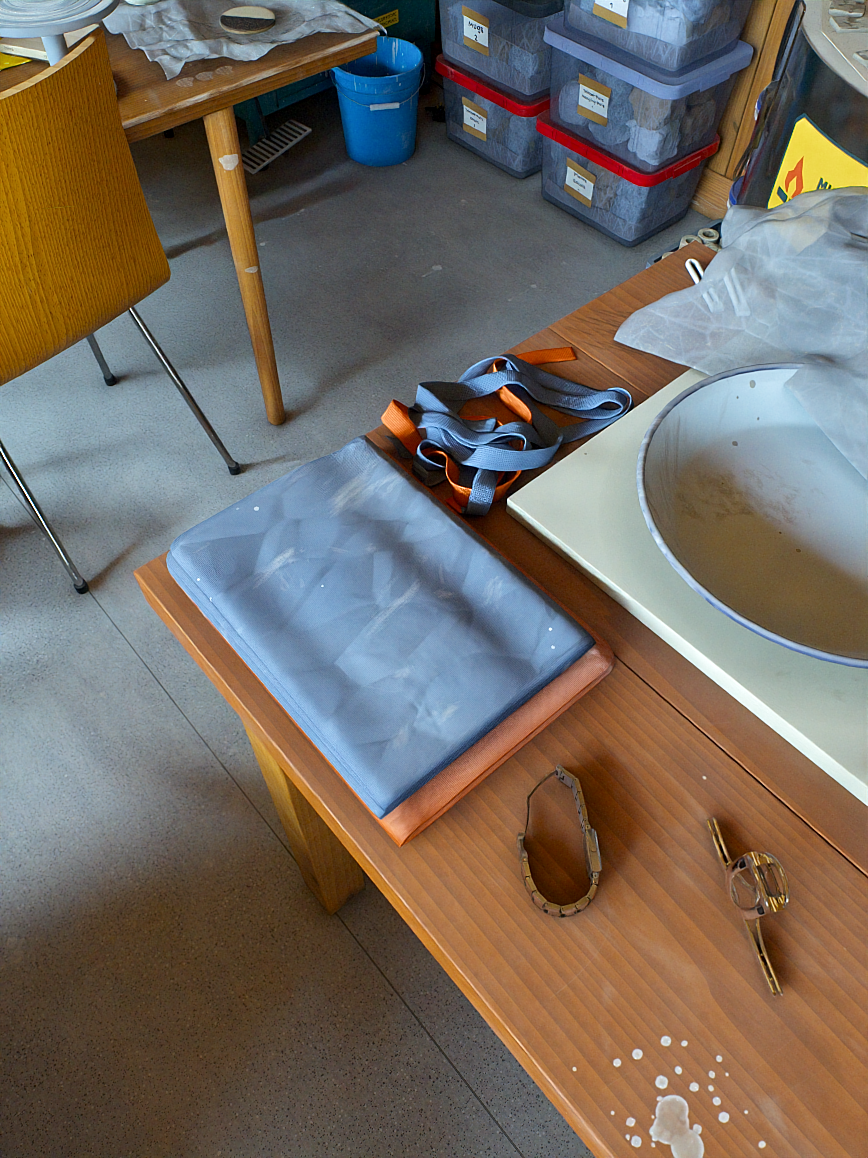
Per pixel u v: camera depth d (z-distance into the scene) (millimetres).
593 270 2323
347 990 1277
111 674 1587
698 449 733
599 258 2355
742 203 1483
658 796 580
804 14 1209
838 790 583
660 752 599
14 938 1316
